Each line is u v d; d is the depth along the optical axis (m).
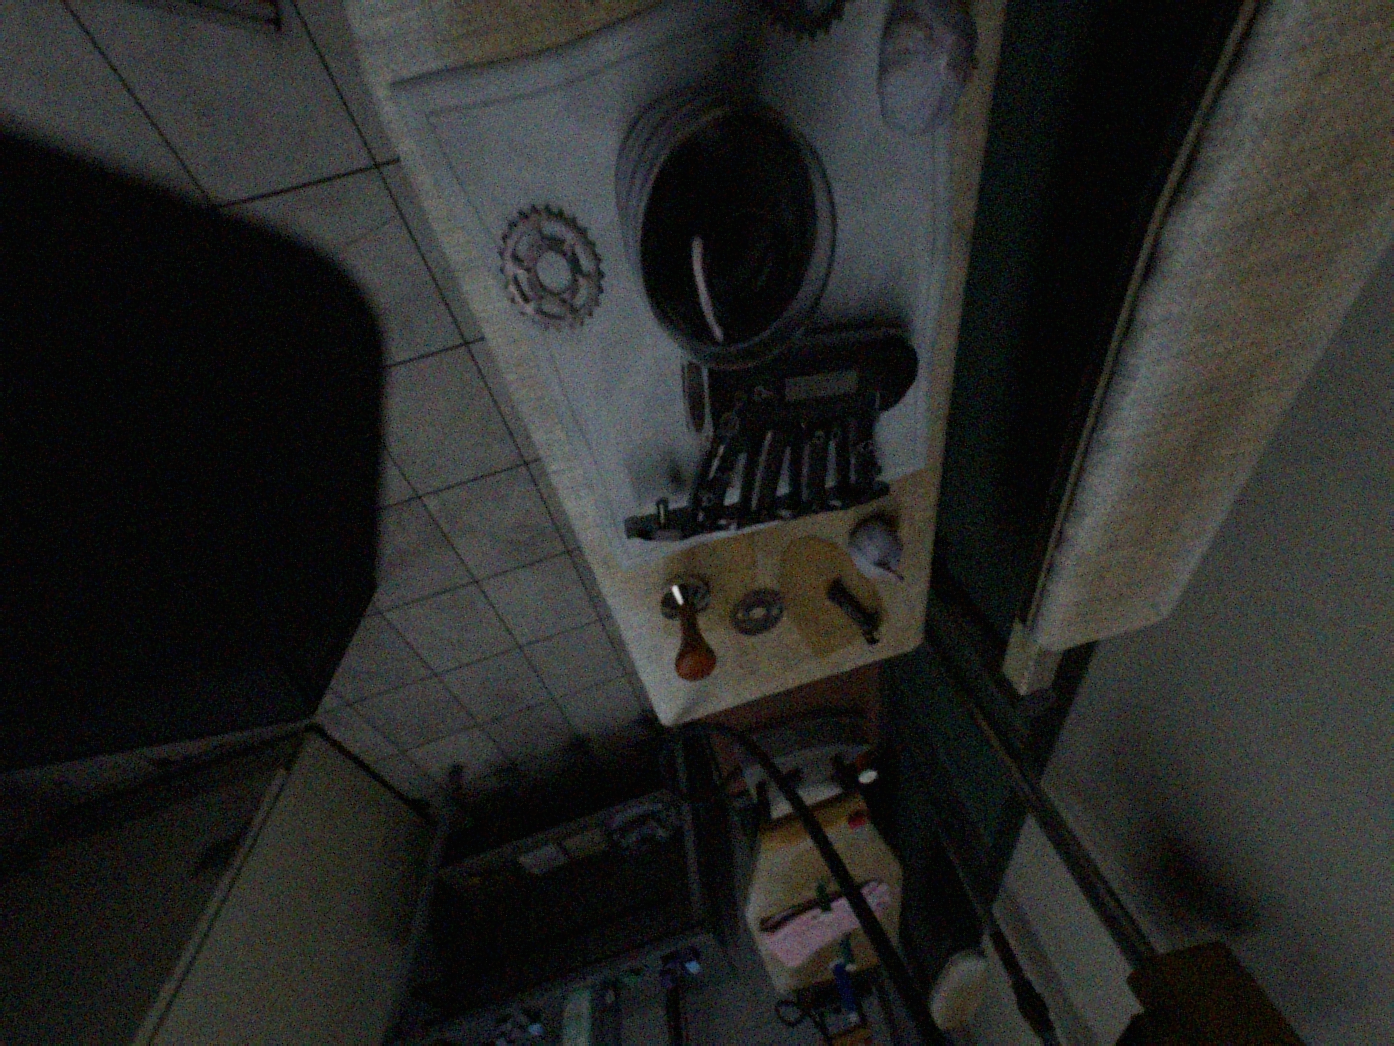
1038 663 0.487
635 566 0.506
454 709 1.965
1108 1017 0.742
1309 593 0.358
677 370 0.398
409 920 2.064
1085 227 0.445
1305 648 0.369
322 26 0.917
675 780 2.474
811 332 0.401
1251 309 0.258
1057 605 0.378
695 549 0.508
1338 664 0.354
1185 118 0.233
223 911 1.447
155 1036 1.271
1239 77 0.210
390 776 2.121
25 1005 1.364
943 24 0.278
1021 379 0.559
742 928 2.006
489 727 2.067
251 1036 1.455
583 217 0.330
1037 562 0.390
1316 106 0.212
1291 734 0.394
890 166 0.347
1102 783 0.607
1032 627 0.411
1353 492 0.323
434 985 1.883
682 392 0.410
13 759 1.152
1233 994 0.423
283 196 1.029
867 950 1.443
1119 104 0.399
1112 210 0.420
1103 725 0.578
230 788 1.677
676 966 1.518
